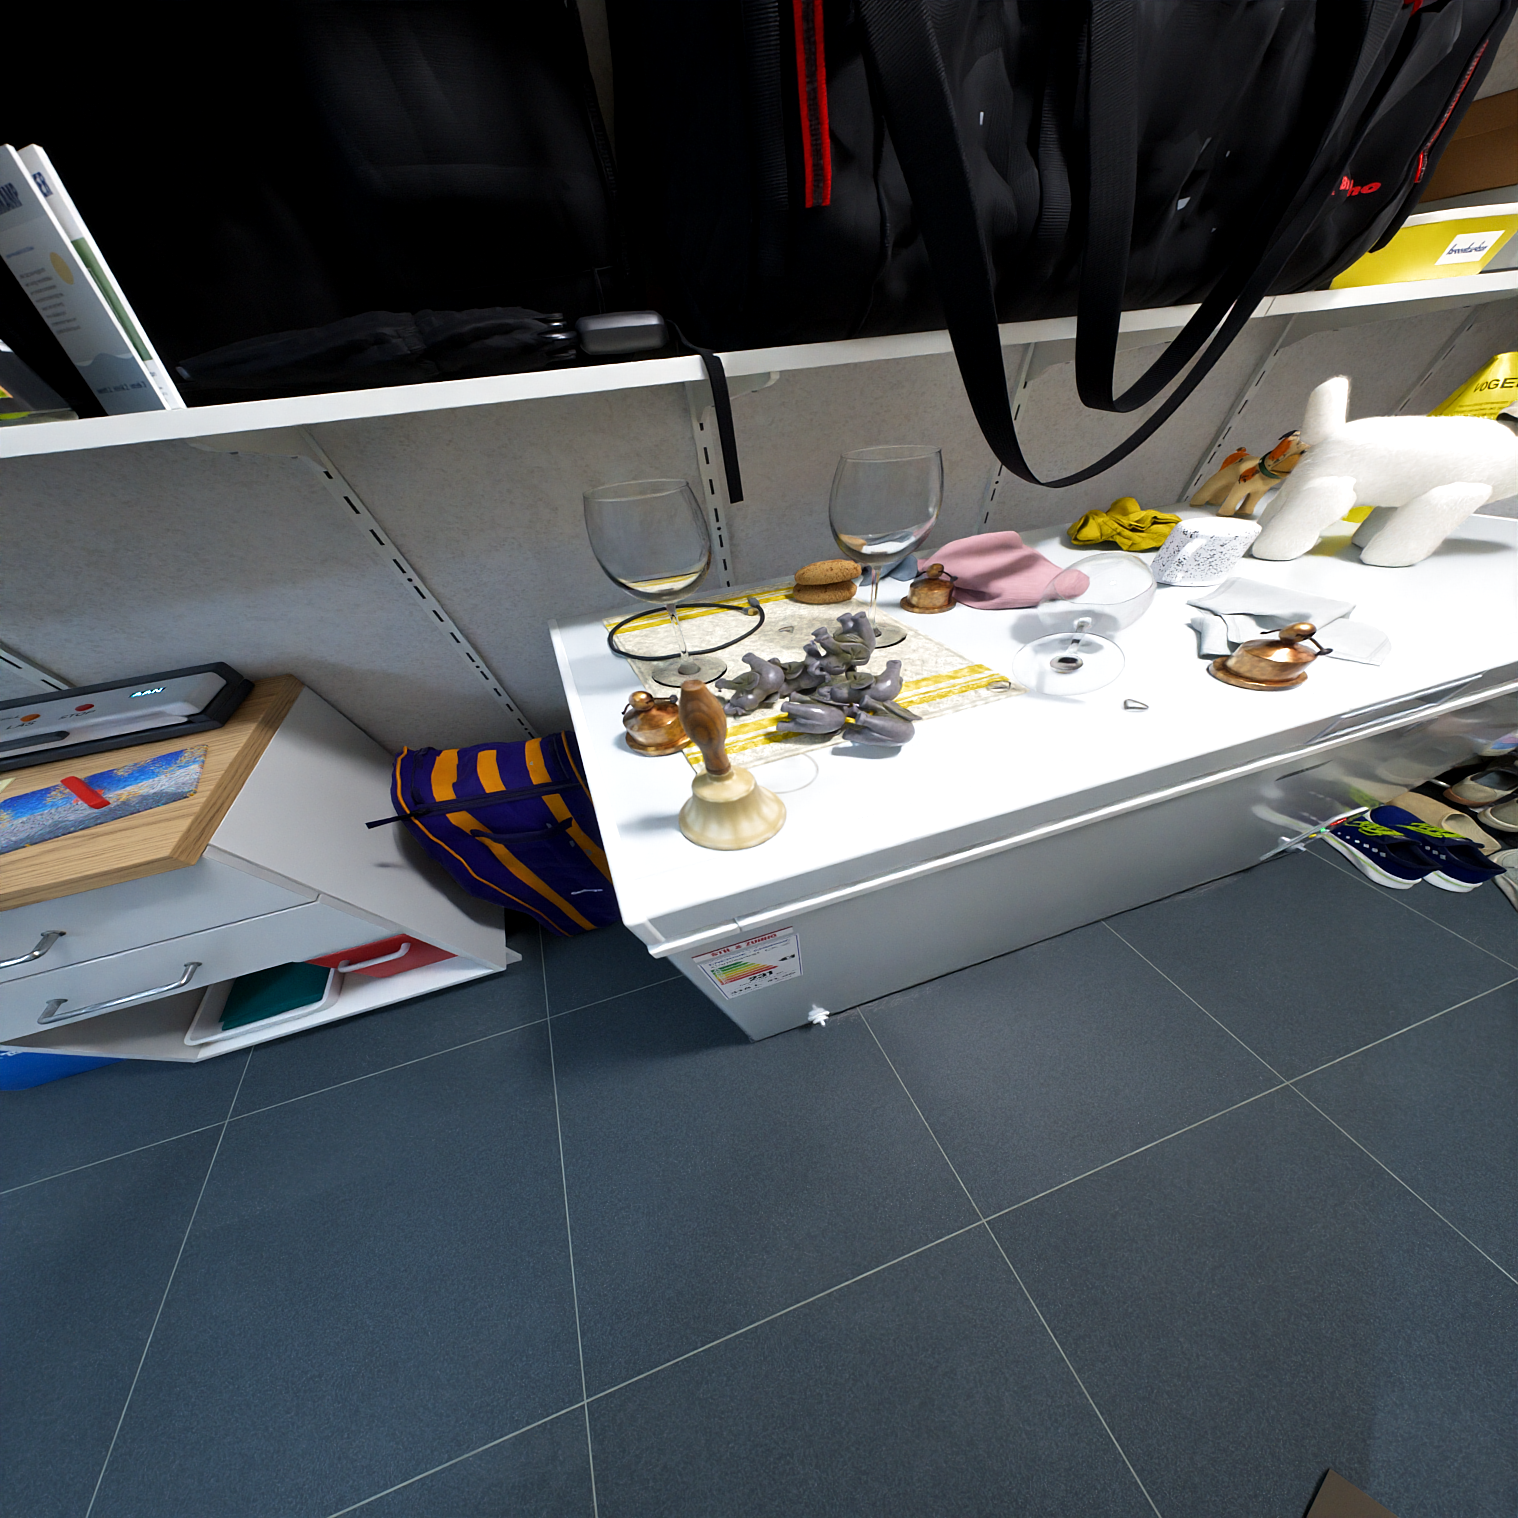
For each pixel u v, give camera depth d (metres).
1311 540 0.629
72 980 0.626
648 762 0.435
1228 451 1.042
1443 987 0.942
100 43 0.297
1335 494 0.584
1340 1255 0.690
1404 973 0.967
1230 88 0.344
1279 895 1.116
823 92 0.293
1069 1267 0.702
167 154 0.328
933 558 0.683
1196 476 1.056
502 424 0.644
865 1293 0.699
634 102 0.362
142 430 0.345
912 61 0.289
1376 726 0.484
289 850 0.639
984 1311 0.677
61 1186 0.878
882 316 0.401
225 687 0.711
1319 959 1.001
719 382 0.419
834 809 0.372
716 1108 0.887
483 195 0.347
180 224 0.349
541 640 0.906
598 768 0.434
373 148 0.320
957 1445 0.597
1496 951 0.985
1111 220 0.375
